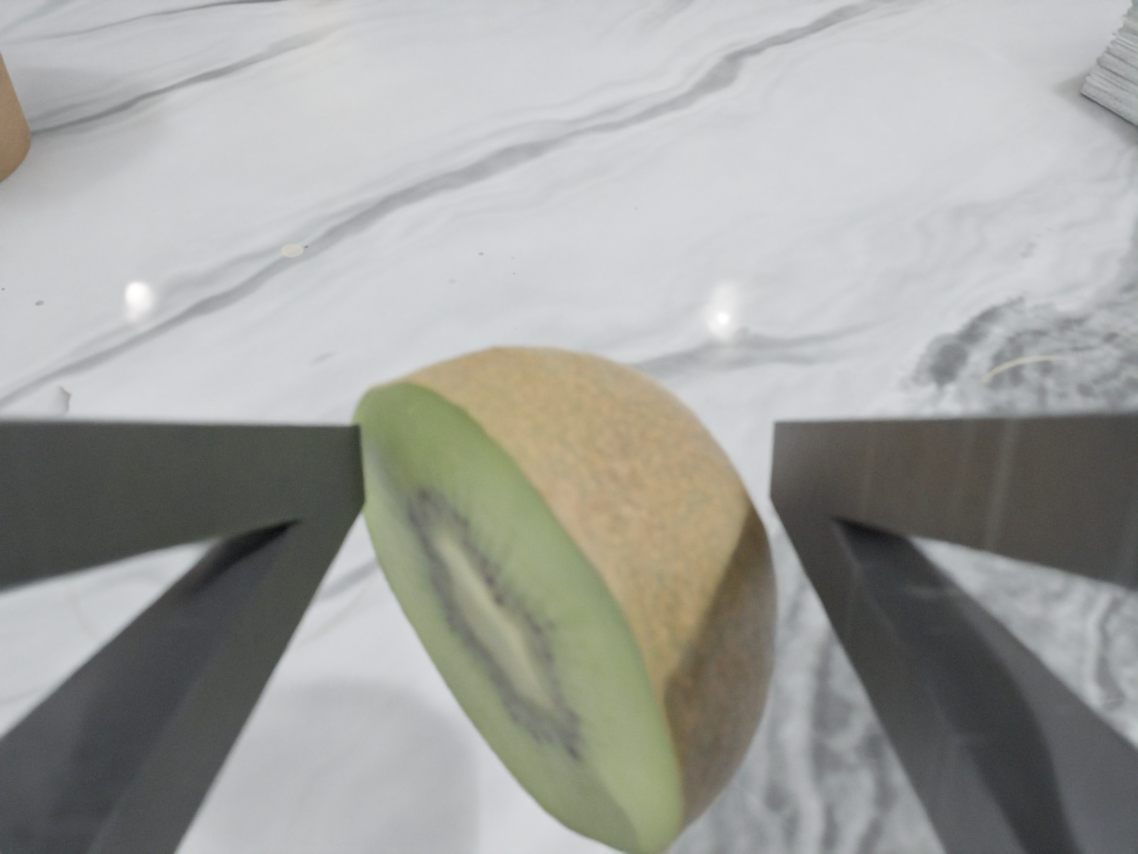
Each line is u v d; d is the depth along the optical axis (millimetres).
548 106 337
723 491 87
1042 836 56
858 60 373
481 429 80
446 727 175
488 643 98
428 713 176
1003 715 64
